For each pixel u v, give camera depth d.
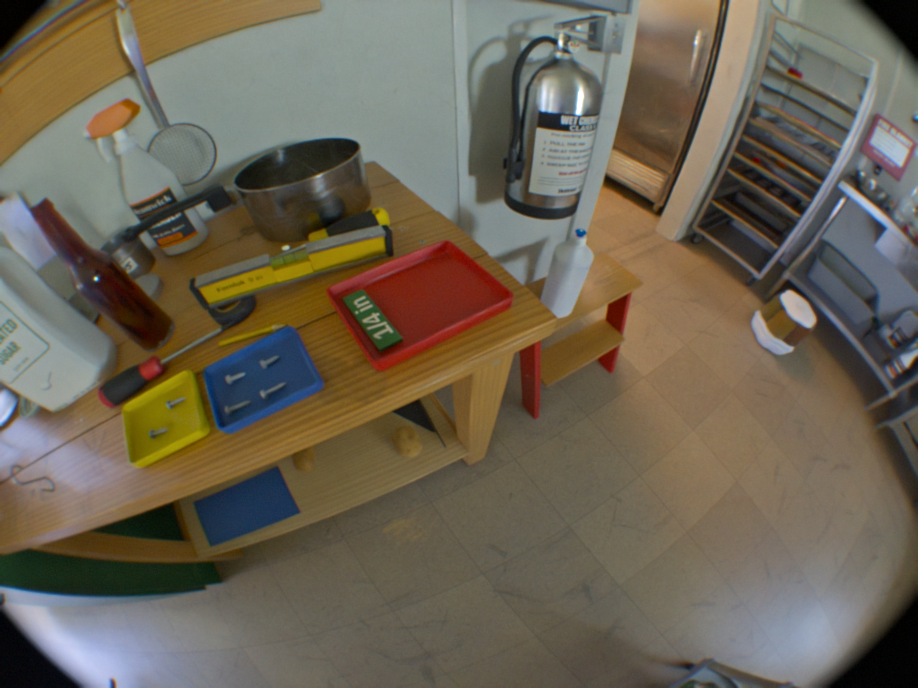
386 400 0.291
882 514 0.561
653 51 1.094
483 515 0.931
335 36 0.357
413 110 0.548
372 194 0.496
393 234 0.426
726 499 0.868
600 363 1.251
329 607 0.723
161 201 0.349
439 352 0.314
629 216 1.879
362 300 0.343
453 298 0.350
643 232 1.778
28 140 0.164
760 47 0.645
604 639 0.619
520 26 0.454
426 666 0.596
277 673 0.516
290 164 0.469
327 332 0.332
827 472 0.823
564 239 1.170
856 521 0.616
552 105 0.498
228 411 0.264
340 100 0.466
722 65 0.816
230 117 0.390
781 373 1.162
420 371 0.302
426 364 0.307
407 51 0.434
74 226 0.336
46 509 0.168
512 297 0.326
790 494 0.816
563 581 0.775
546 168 0.623
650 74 1.221
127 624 0.475
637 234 1.763
